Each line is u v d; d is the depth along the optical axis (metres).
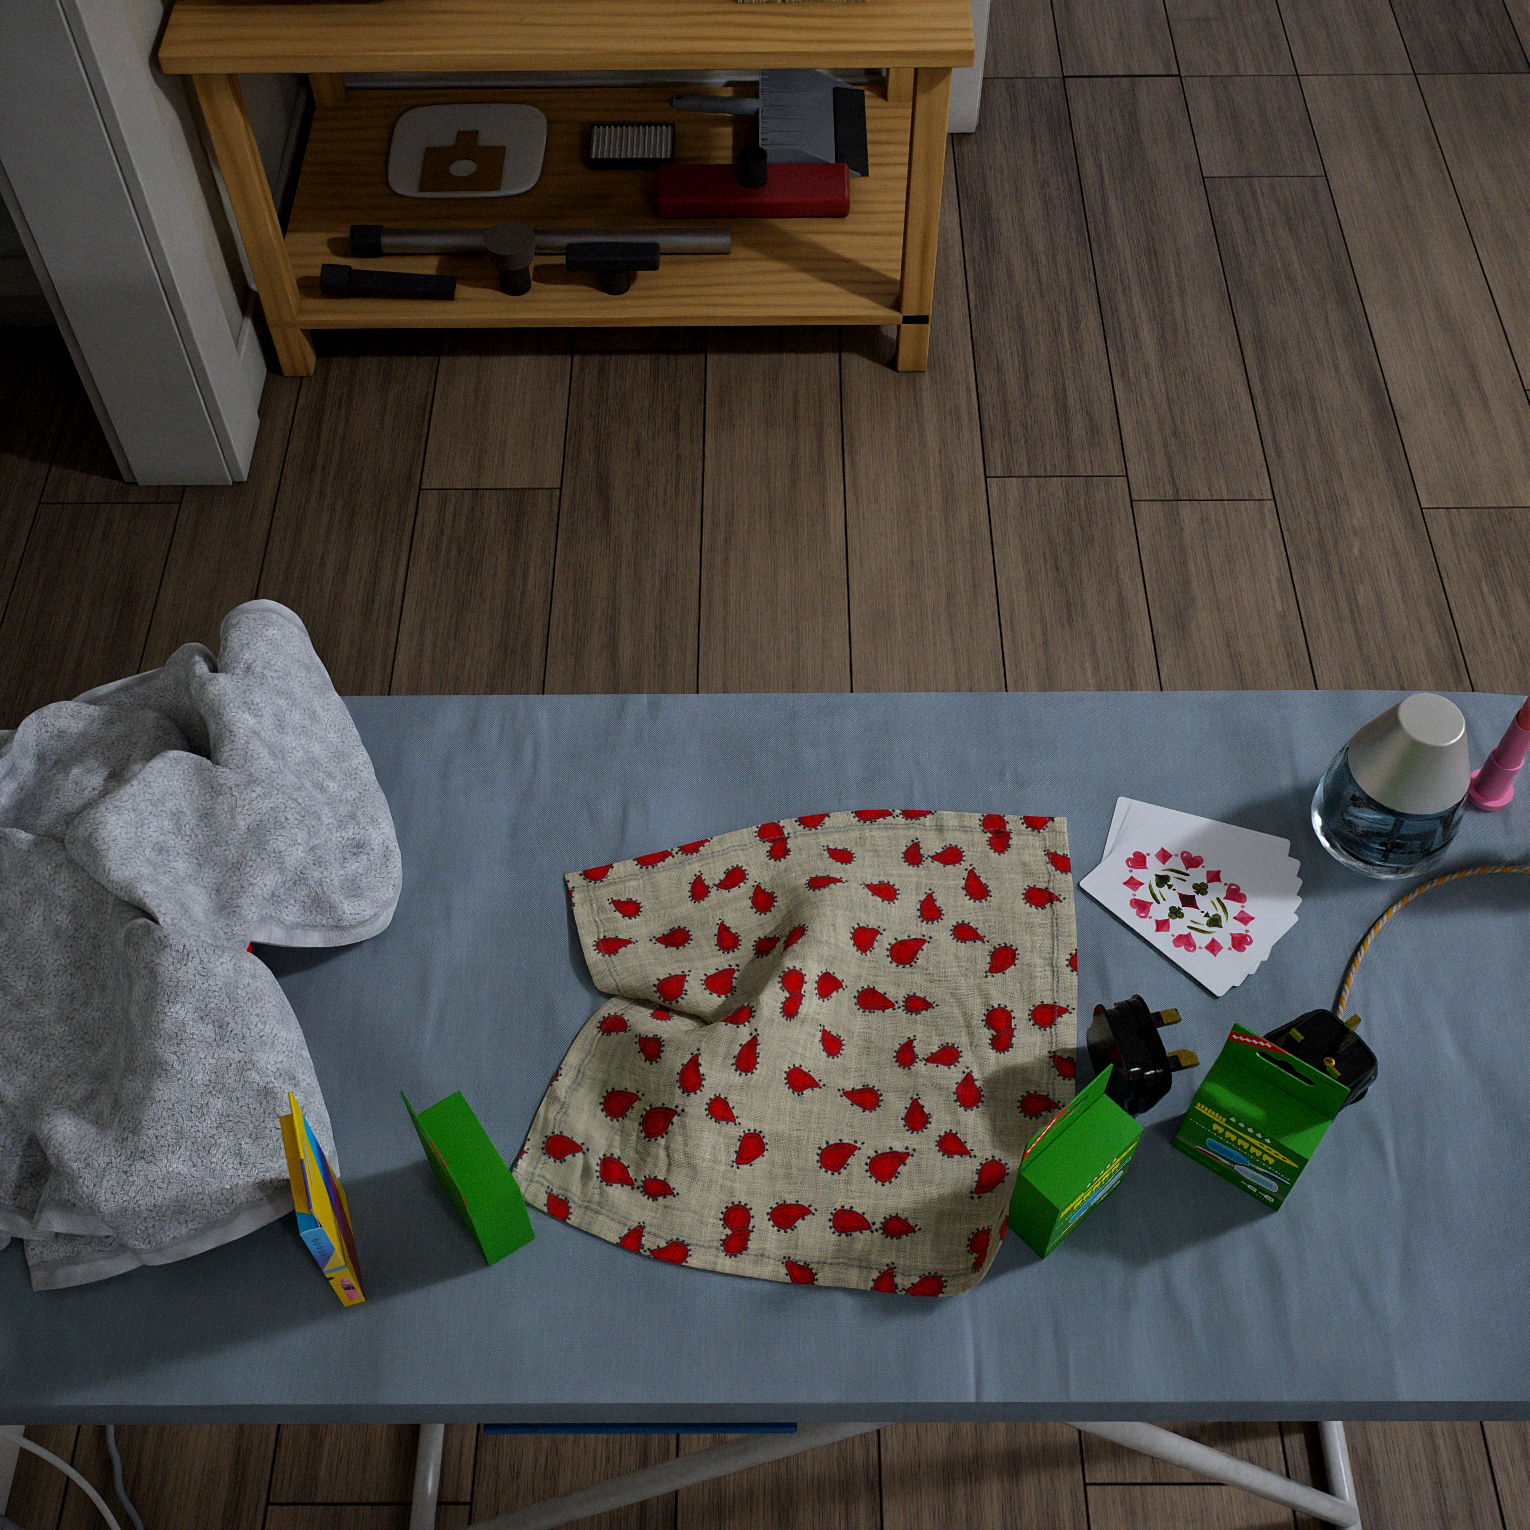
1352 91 2.735
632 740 0.951
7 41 1.771
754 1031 0.816
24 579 2.196
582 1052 0.845
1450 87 2.738
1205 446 2.307
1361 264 2.506
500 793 0.933
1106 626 2.137
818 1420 0.766
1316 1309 0.774
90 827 0.817
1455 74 2.757
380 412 2.357
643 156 2.478
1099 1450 1.596
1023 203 2.590
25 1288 0.785
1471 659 2.103
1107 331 2.433
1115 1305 0.776
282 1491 1.583
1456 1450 1.593
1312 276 2.493
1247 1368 0.760
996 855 0.906
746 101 2.483
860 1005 0.857
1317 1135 0.756
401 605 2.167
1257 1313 0.773
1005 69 2.776
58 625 2.154
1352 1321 0.771
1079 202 2.590
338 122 2.552
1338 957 0.872
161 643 2.136
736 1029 0.814
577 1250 0.792
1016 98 2.733
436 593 2.177
